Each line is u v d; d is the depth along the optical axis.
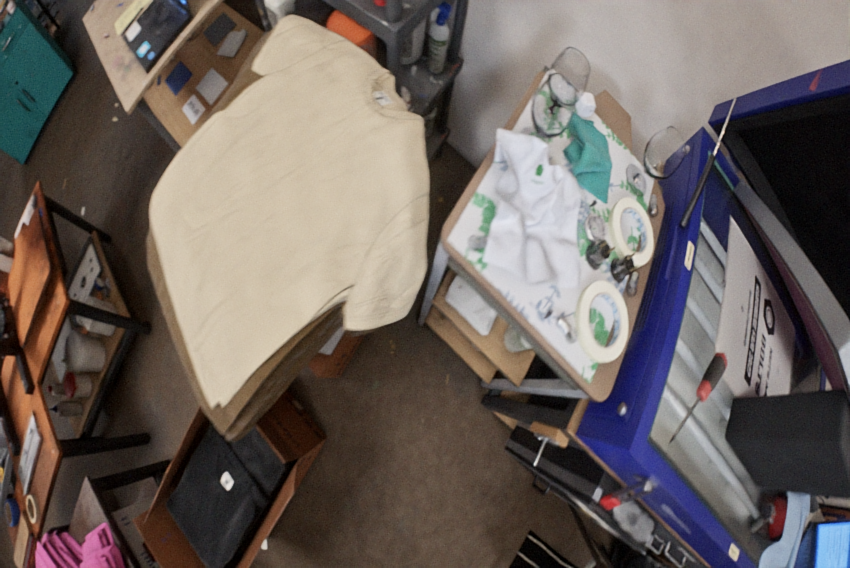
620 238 0.525
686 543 0.514
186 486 0.748
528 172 0.529
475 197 0.535
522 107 0.592
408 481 1.264
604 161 0.550
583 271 0.524
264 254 0.532
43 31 1.128
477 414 1.347
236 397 0.541
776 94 0.302
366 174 0.559
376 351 1.372
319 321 0.539
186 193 0.553
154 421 1.186
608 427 0.474
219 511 0.771
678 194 0.574
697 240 0.488
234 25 1.348
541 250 0.507
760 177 0.485
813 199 0.340
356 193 0.550
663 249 0.555
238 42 1.297
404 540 1.205
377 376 1.350
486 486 1.281
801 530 0.351
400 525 1.219
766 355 0.450
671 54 0.574
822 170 0.280
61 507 0.940
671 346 0.432
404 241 0.579
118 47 0.800
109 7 0.862
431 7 0.672
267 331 0.507
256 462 0.839
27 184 1.348
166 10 0.819
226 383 0.535
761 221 0.406
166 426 1.192
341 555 1.166
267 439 0.743
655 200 0.559
